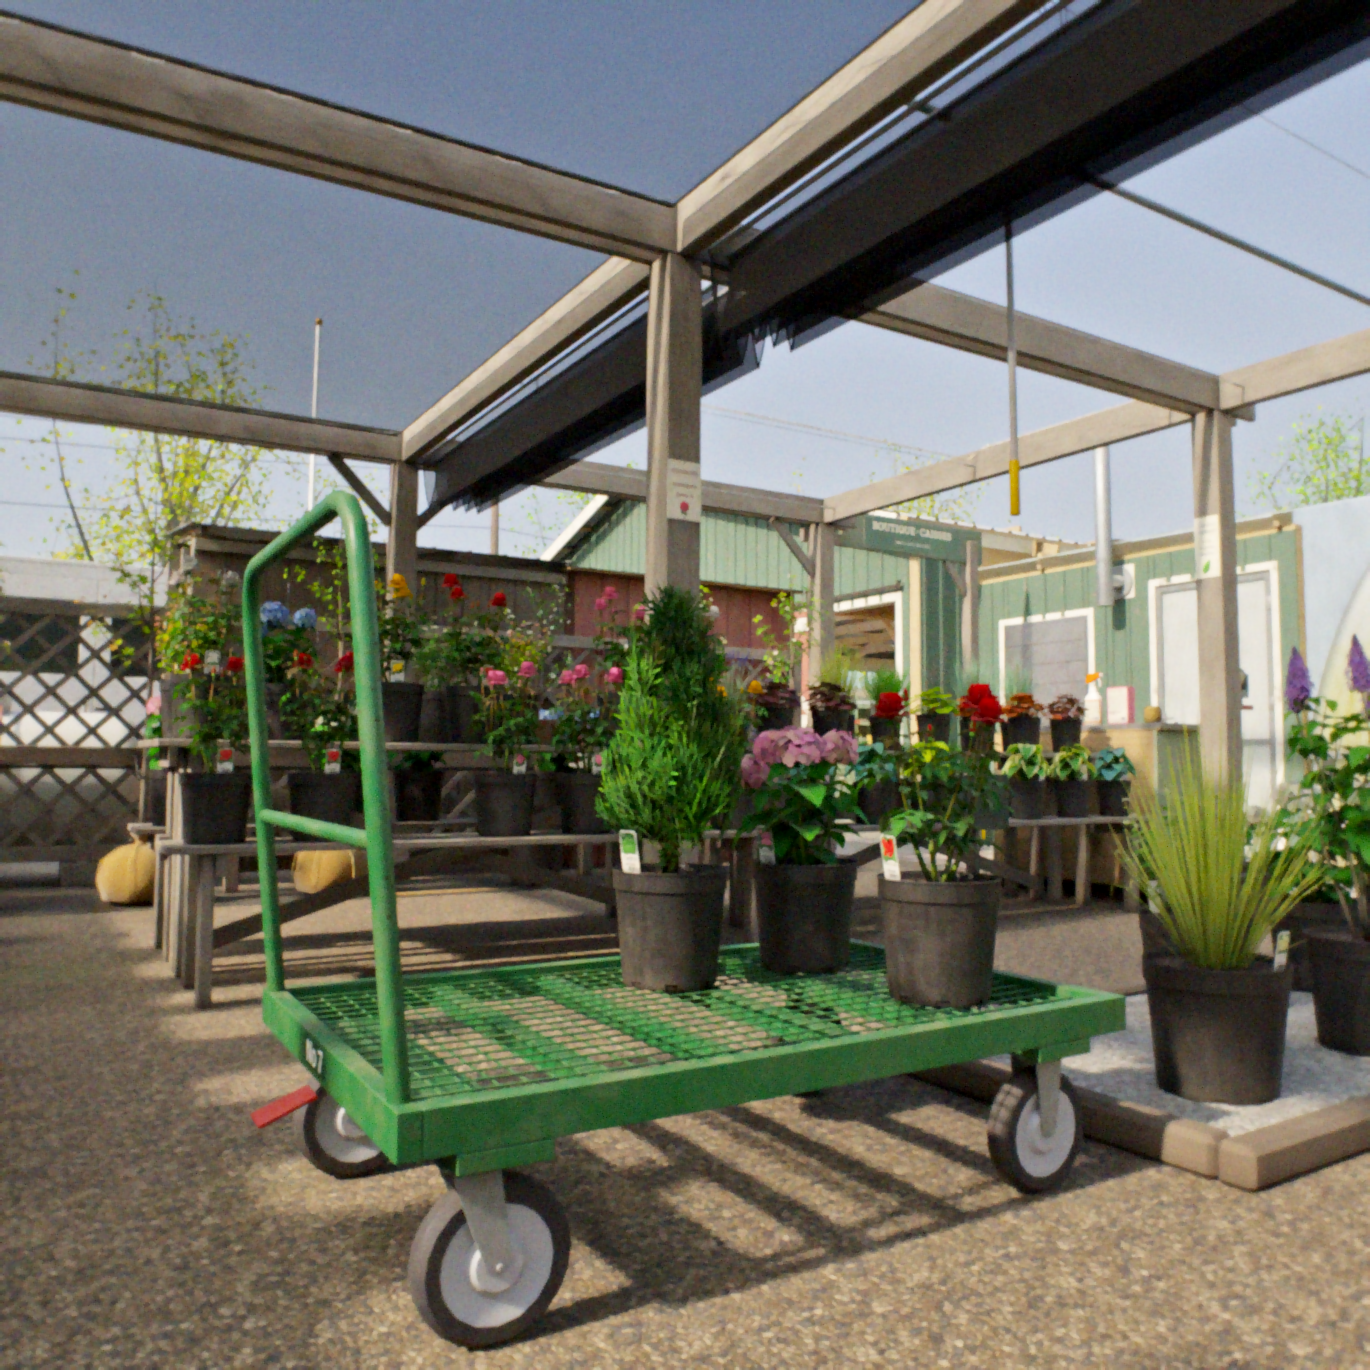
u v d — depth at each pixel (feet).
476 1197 4.179
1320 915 10.010
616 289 13.570
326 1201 5.630
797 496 25.888
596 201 11.825
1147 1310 4.518
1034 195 9.478
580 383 15.321
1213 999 6.771
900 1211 5.577
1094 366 15.957
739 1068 4.659
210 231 12.542
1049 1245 5.163
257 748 5.937
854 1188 5.886
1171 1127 6.177
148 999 10.296
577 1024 5.519
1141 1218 5.464
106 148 10.823
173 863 11.786
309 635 21.112
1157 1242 5.180
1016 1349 4.222
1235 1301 4.581
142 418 18.706
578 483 22.953
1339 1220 5.393
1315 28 7.110
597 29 9.025
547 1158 4.191
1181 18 7.378
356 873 18.279
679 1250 5.115
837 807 7.034
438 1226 4.129
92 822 19.409
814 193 10.816
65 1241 5.064
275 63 9.540
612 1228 5.355
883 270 10.814
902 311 14.045
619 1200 5.706
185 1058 8.287
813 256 10.911
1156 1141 6.229
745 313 11.990
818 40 9.215
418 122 10.481
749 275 11.820
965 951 5.864
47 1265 4.812
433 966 12.215
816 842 13.924
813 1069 4.857
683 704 6.299
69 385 17.942
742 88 9.901
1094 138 8.377
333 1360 4.105
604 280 13.870
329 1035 4.999
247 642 5.952
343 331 15.564
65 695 32.059
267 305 14.579
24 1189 5.668
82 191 11.607
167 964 12.072
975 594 29.453
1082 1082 7.290
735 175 11.345
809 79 9.778
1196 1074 6.841
